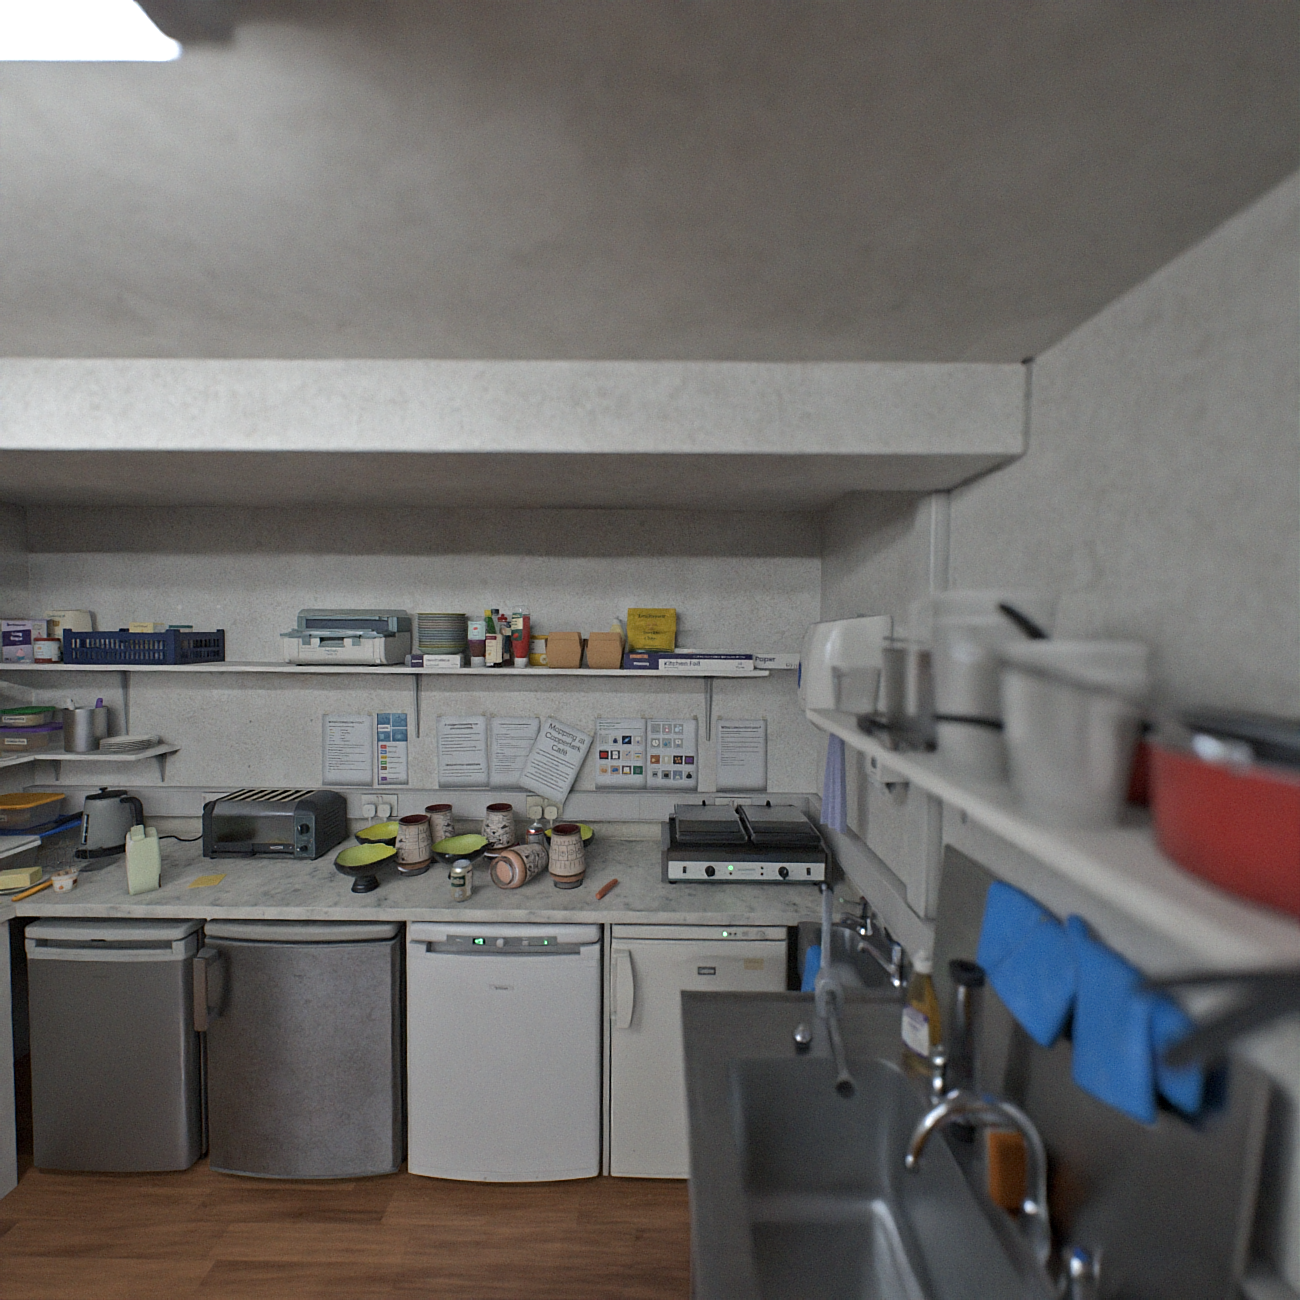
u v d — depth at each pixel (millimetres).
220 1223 1669
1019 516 1034
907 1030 1140
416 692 2302
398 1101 1789
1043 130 540
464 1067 1744
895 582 1570
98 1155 1772
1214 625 670
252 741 2331
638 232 684
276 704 2325
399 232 688
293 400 1023
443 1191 1769
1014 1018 940
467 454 1048
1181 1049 301
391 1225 1668
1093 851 490
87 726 2178
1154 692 750
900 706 956
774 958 1743
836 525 2093
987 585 1132
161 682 2326
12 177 608
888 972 1469
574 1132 1758
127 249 723
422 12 441
